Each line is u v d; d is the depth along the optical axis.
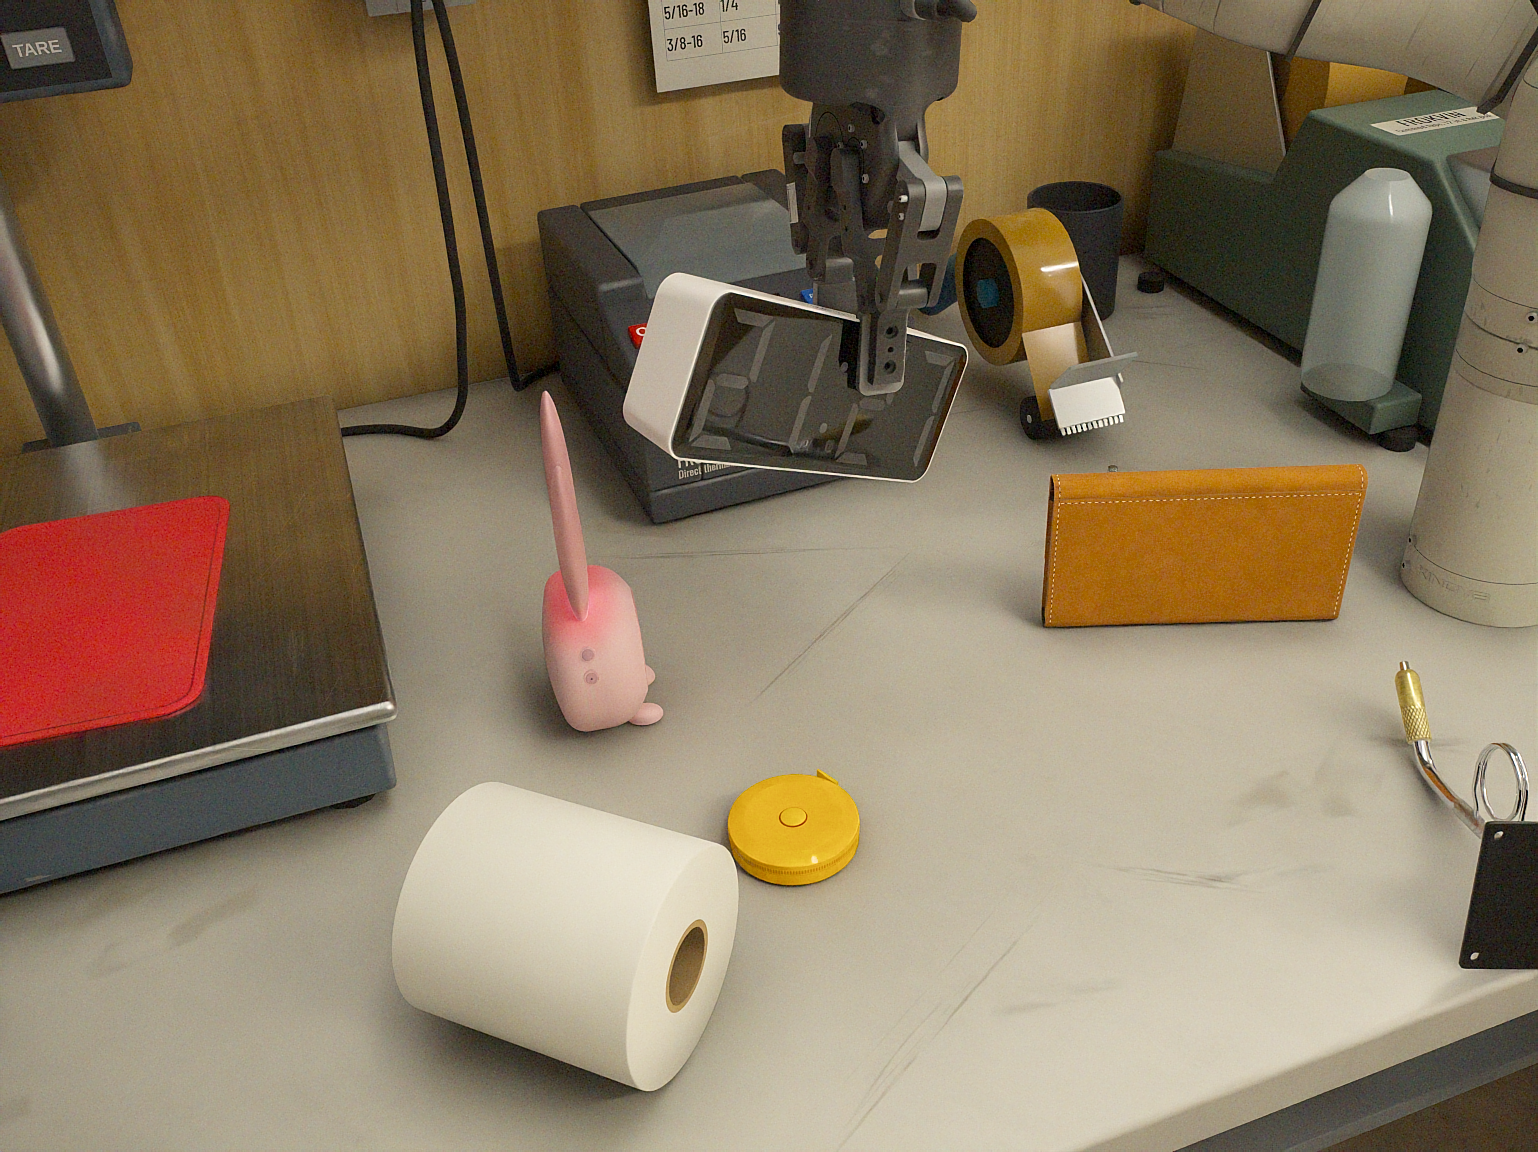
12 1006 0.615
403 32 0.982
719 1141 0.538
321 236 1.036
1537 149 0.651
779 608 0.839
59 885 0.676
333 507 0.818
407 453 1.037
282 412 0.931
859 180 0.566
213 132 0.973
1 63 0.808
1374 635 0.783
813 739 0.735
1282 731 0.719
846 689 0.769
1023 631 0.805
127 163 0.965
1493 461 0.735
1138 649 0.785
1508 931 0.576
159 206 0.987
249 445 0.892
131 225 0.987
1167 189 1.185
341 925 0.644
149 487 0.852
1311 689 0.746
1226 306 1.143
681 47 1.036
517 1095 0.561
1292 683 0.752
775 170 1.080
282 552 0.779
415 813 0.705
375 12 0.926
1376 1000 0.576
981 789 0.696
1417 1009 0.571
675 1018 0.547
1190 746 0.714
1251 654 0.775
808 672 0.784
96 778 0.625
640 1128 0.545
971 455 0.985
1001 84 1.161
